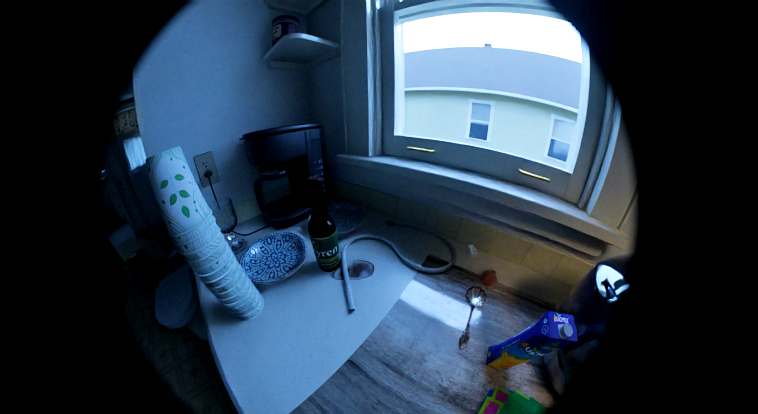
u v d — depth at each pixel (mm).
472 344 206
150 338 466
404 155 517
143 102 169
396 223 541
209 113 358
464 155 397
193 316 604
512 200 279
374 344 231
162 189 115
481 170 382
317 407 134
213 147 408
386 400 148
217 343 188
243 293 236
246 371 162
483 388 135
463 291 310
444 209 459
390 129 509
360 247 460
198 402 304
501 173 348
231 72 354
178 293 620
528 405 71
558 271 264
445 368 181
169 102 238
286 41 320
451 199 416
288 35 304
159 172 108
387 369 192
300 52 415
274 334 235
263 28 348
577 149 196
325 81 536
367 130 496
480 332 222
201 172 395
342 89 474
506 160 328
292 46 359
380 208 615
